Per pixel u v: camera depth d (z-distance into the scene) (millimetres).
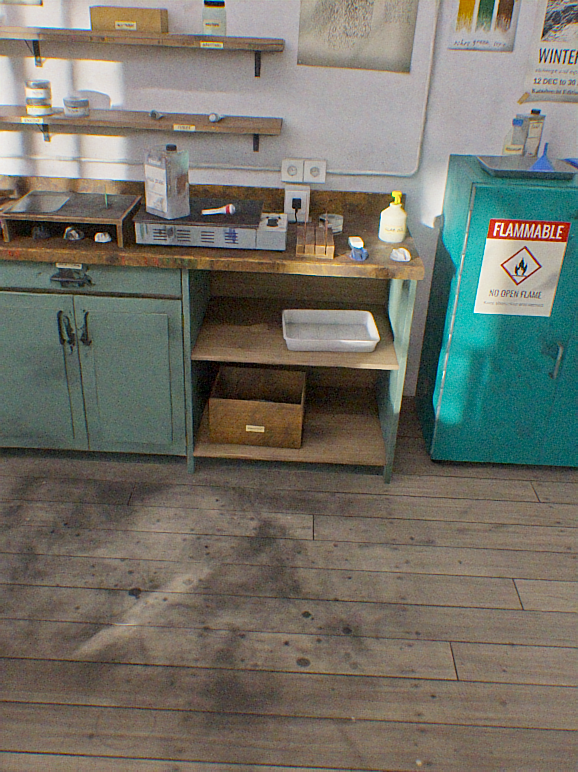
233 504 2713
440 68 2701
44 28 2445
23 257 2416
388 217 2594
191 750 1839
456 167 2682
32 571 2366
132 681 2013
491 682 2062
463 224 2522
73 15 2650
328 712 1952
